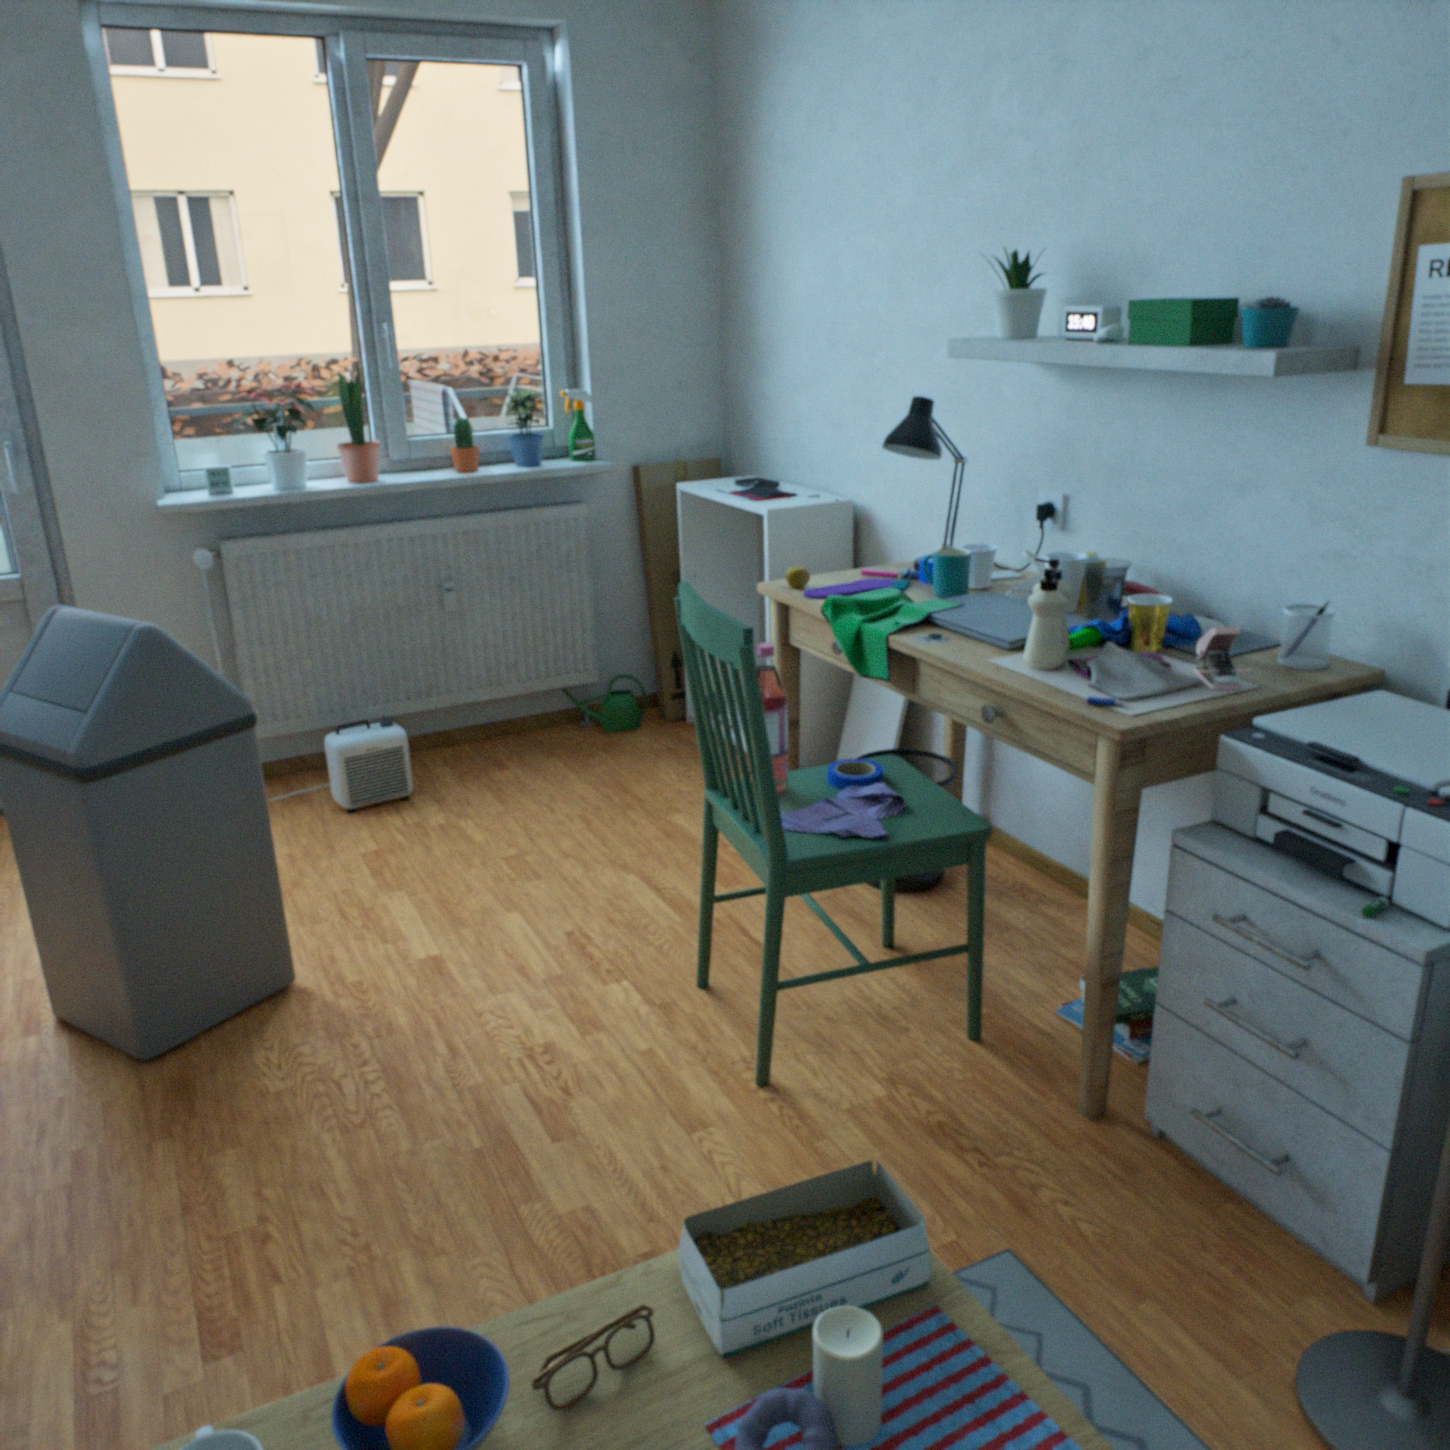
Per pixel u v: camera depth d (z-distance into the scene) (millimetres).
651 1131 2235
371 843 3441
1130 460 2654
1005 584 2859
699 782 3793
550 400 4108
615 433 4133
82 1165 2192
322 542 3713
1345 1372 1679
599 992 2680
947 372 3157
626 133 3871
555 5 3675
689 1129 2237
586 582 4126
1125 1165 2114
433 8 3534
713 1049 2469
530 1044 2503
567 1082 2380
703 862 2591
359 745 3590
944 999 2615
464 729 4178
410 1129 2260
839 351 3582
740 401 4170
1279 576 2367
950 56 2939
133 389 3472
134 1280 1931
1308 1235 1879
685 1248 1261
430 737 4132
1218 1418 1644
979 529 3152
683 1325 1237
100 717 2271
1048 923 2908
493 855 3345
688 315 4129
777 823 2179
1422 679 2141
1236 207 2309
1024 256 2834
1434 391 2019
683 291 4098
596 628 4302
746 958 2797
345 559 3763
